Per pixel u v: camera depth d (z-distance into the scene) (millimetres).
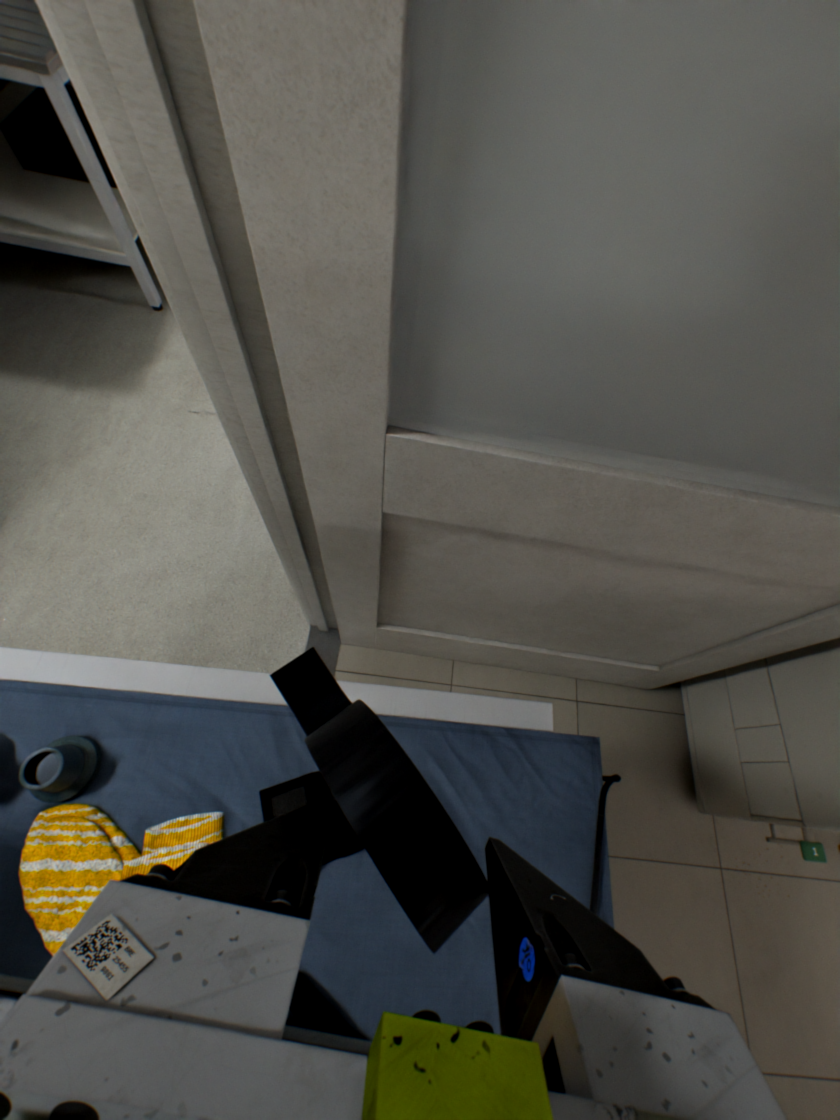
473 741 476
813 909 1272
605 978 109
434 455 525
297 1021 361
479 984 393
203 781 429
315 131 269
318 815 148
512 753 476
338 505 651
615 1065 91
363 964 389
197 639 1355
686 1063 95
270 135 273
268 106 261
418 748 466
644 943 1185
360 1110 73
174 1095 69
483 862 431
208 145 320
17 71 1254
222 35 238
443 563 820
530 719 496
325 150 276
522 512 612
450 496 597
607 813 1304
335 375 434
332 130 267
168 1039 74
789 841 1192
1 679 447
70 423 1607
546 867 437
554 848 444
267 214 312
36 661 456
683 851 1289
